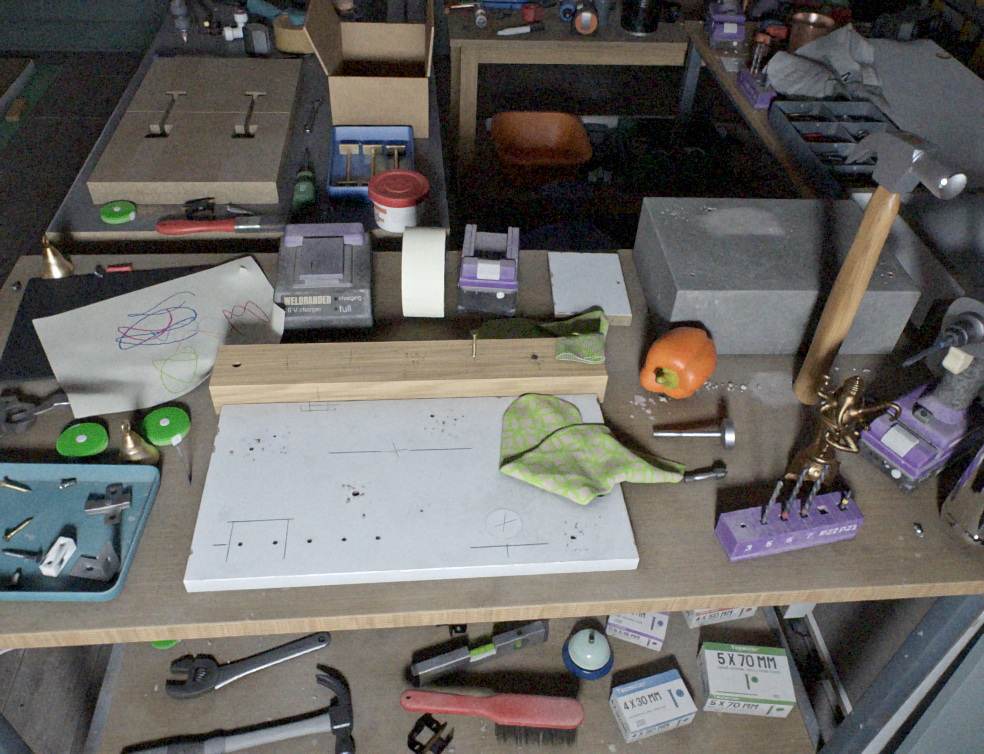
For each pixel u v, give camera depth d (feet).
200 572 2.395
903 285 3.194
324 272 3.231
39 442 2.810
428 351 3.043
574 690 4.165
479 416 2.925
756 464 2.900
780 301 3.156
